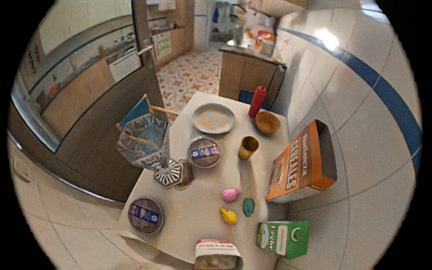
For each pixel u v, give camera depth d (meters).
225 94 1.294
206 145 0.477
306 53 0.509
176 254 0.258
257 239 0.299
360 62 0.137
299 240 0.161
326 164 0.225
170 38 2.226
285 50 0.955
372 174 0.098
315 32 0.374
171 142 0.512
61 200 0.144
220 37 4.468
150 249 0.304
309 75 0.478
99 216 0.293
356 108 0.180
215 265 0.183
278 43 1.308
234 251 0.194
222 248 0.209
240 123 0.607
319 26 0.320
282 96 0.884
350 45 0.158
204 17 2.583
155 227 0.282
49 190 0.109
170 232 0.304
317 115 0.384
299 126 0.523
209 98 0.709
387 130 0.071
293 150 0.340
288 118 0.683
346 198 0.152
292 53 0.752
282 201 0.329
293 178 0.272
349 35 0.144
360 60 0.134
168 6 1.789
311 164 0.219
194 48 3.517
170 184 0.393
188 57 3.041
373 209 0.060
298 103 0.579
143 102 0.652
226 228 0.330
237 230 0.326
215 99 0.707
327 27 0.257
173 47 2.551
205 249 0.202
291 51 0.777
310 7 0.347
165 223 0.321
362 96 0.153
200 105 0.665
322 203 0.228
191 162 0.429
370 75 0.110
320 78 0.377
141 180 0.399
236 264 0.191
